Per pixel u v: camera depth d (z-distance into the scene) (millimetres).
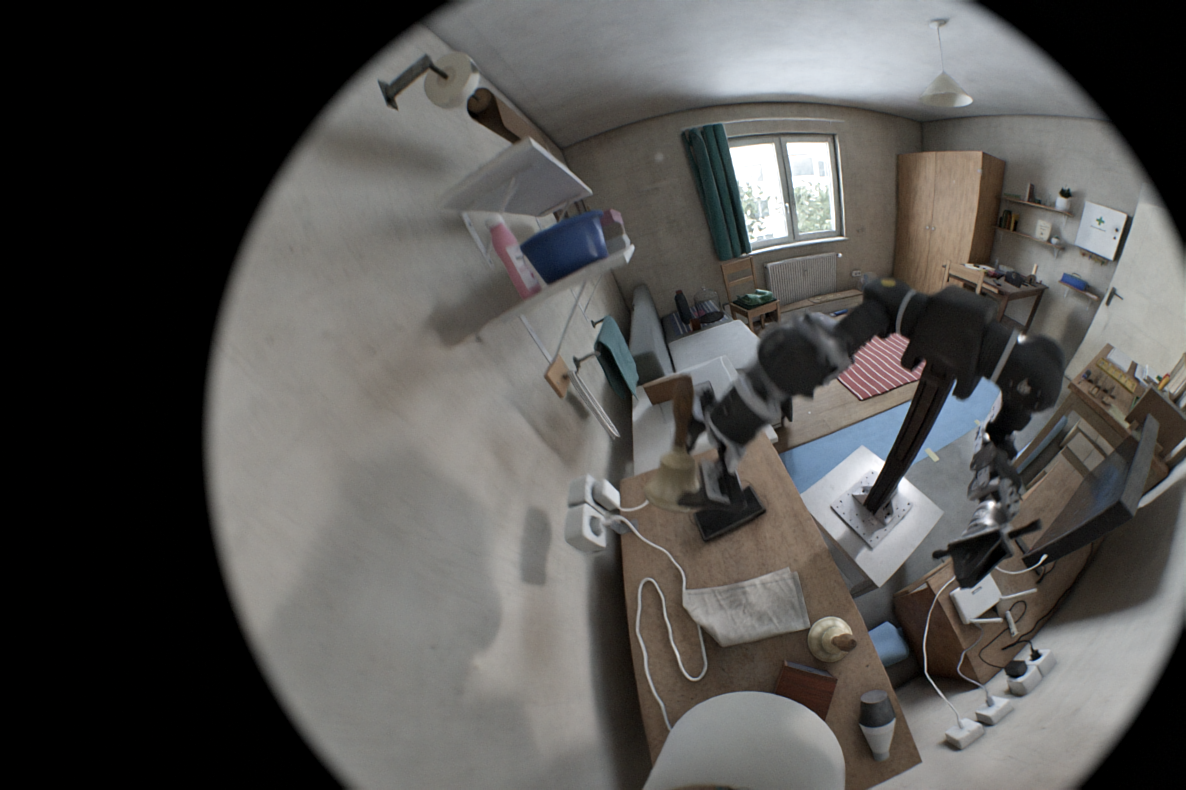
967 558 225
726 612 419
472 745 111
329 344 109
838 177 1983
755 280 2464
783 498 558
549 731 219
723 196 1877
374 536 144
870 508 794
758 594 429
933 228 1892
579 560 558
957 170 1190
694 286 2663
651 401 1052
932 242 2032
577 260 424
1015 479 270
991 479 294
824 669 311
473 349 403
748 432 242
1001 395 292
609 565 682
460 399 350
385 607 123
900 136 1495
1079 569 337
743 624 393
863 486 862
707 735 160
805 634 362
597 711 334
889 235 2512
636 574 513
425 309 277
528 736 184
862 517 801
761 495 577
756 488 593
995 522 217
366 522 139
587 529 396
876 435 1547
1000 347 236
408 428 232
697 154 1565
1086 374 472
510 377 518
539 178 311
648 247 2237
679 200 1961
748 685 323
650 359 1167
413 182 186
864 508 820
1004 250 1464
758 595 428
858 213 2278
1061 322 1162
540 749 182
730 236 2192
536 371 643
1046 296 1225
